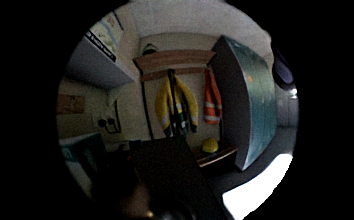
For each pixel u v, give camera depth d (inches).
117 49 12.14
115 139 12.52
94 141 2.14
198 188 3.02
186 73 33.79
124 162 2.00
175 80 29.28
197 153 31.60
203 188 2.92
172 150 8.93
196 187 3.14
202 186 3.10
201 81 36.66
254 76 18.86
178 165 5.84
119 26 7.72
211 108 33.07
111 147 8.54
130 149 10.15
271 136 23.32
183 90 26.72
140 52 32.67
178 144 10.44
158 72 32.52
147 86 34.32
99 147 2.43
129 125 20.14
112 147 8.60
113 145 8.74
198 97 36.82
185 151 8.16
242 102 22.31
